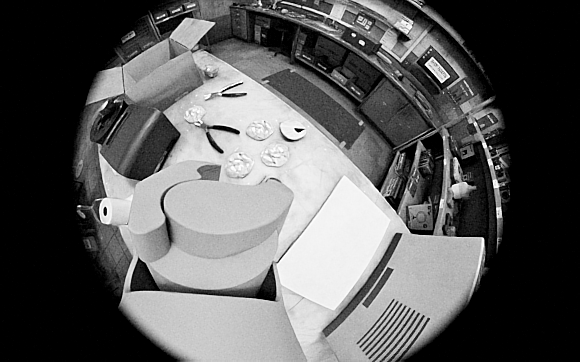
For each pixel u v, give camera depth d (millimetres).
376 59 1086
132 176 147
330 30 1077
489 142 405
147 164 182
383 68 1025
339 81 1610
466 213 481
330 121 1542
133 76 212
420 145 1139
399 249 252
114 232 666
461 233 444
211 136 278
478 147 558
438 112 1129
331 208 281
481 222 331
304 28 1544
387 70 1044
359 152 1505
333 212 279
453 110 930
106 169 186
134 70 201
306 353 166
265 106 337
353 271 248
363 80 1602
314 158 319
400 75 1022
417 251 201
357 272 249
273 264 52
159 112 167
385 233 302
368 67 1385
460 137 848
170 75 214
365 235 278
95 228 554
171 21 789
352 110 1706
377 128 1674
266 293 53
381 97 1279
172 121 274
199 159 266
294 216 274
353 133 1567
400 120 1291
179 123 277
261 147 302
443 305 71
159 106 252
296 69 1764
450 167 628
